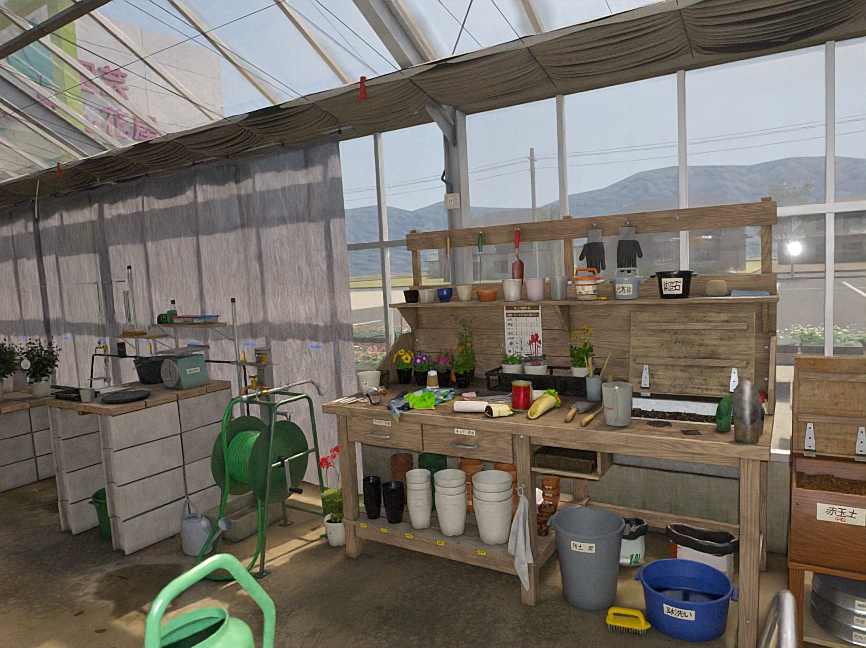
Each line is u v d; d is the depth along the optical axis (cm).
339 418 290.5
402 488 286.8
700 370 253.0
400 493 285.6
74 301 504.6
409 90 294.2
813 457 220.2
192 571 82.8
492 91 283.7
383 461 395.9
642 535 270.8
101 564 301.3
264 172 366.7
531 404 255.4
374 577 276.0
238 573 89.6
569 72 266.8
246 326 394.0
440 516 270.9
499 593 256.7
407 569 281.9
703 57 265.8
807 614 206.0
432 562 287.5
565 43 244.9
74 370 519.4
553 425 227.3
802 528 190.4
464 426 245.5
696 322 256.4
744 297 241.4
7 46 368.4
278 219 366.7
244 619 246.5
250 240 383.1
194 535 304.6
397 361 337.7
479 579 269.3
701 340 254.4
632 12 226.2
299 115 327.4
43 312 531.4
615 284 272.5
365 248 384.3
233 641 83.3
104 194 460.7
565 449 260.2
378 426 276.9
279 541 319.0
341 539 309.4
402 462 306.3
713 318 253.0
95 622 248.6
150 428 320.2
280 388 314.4
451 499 266.8
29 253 532.1
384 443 276.2
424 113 317.8
